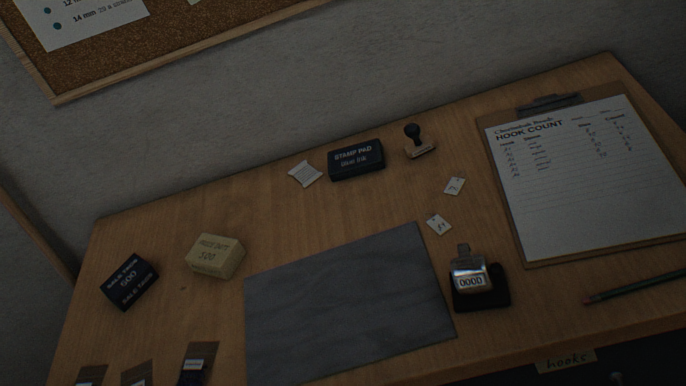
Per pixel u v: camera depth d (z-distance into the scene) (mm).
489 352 792
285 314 960
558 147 1001
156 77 1205
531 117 1076
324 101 1214
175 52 1161
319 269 1003
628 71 1159
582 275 822
